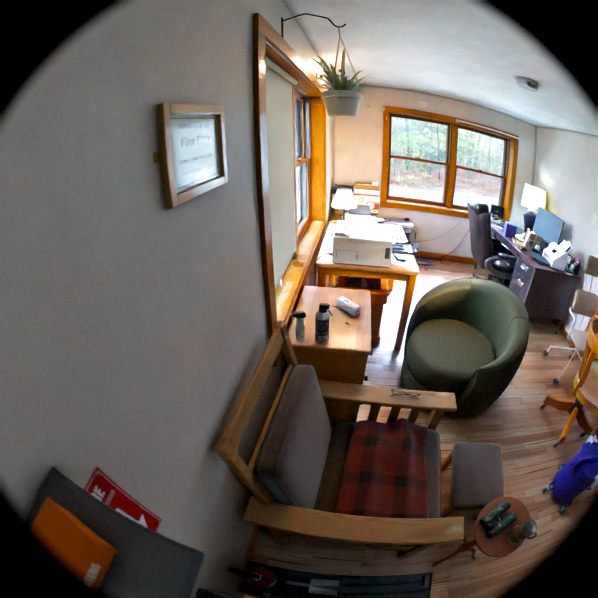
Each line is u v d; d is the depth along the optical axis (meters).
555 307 2.236
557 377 1.862
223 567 0.702
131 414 0.385
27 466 0.163
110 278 0.338
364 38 1.233
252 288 0.952
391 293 3.164
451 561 0.883
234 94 0.601
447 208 3.591
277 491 0.801
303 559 1.031
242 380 0.918
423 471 1.044
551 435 1.396
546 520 0.848
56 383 0.240
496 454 1.162
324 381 1.336
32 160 0.167
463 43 0.922
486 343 1.774
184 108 0.401
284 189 1.547
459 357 1.665
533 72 0.860
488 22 0.546
